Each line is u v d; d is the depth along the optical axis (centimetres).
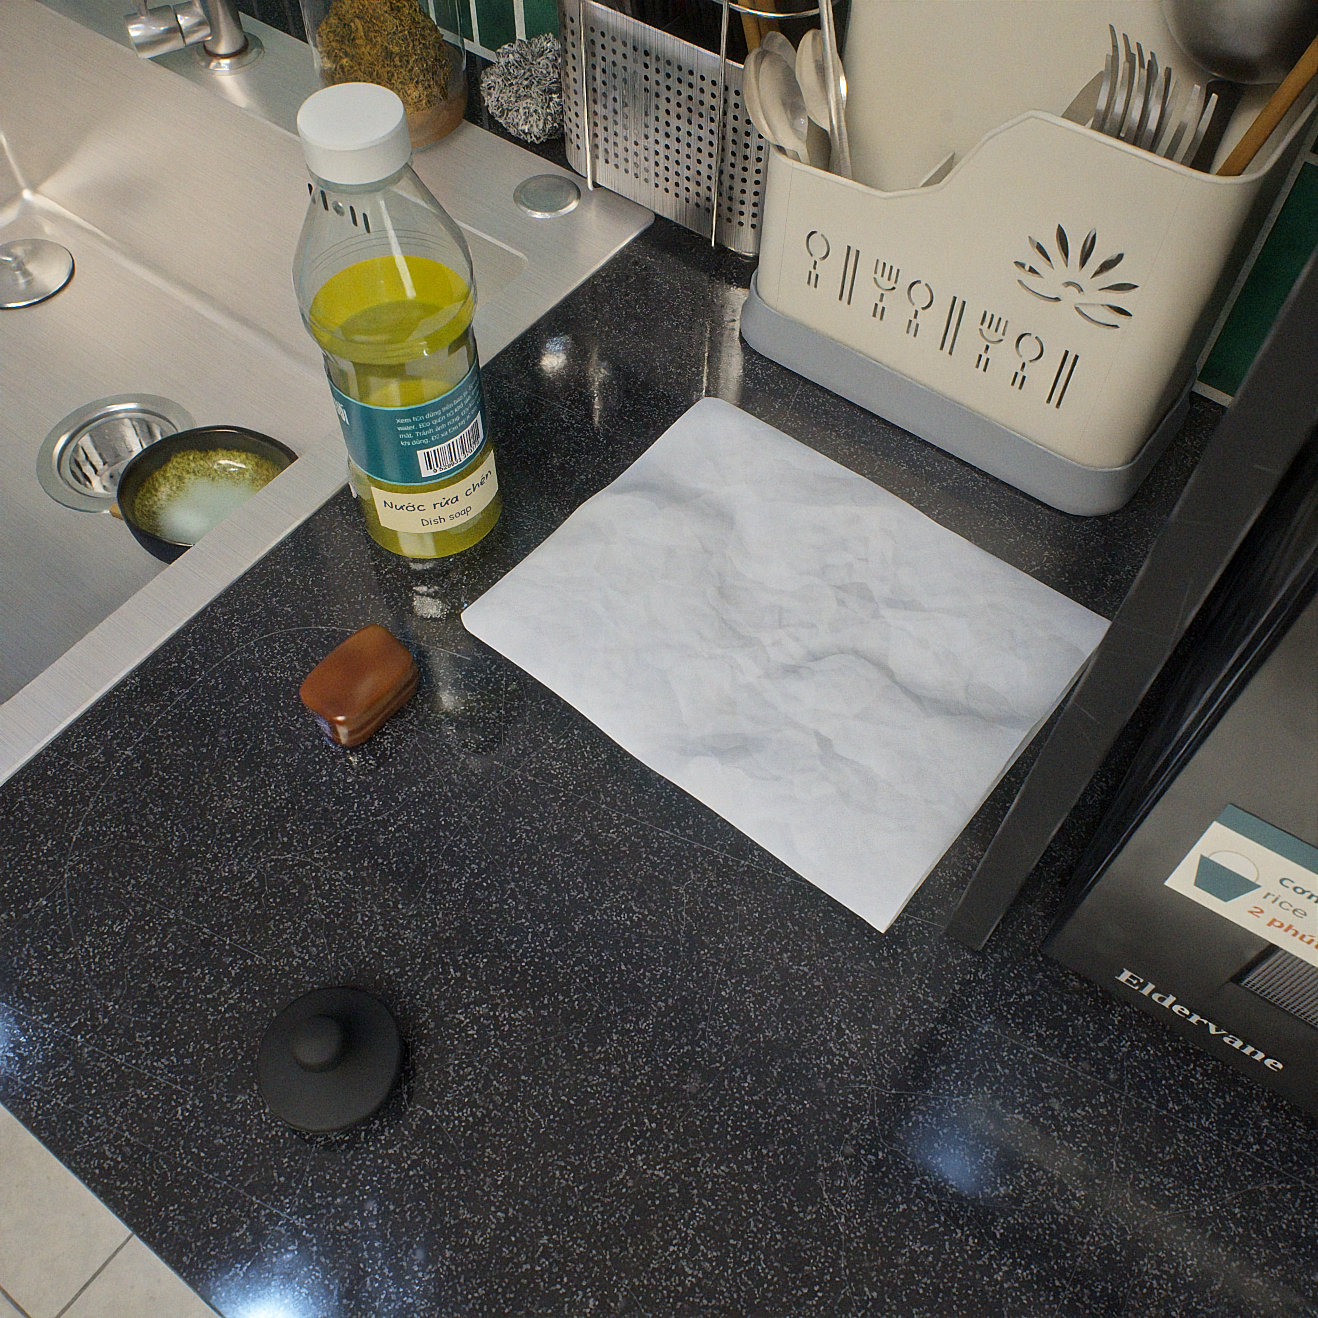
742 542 59.1
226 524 59.2
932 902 49.9
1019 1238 43.2
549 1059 46.3
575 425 63.4
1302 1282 42.5
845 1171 44.3
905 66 57.2
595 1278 42.3
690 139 65.2
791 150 57.8
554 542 58.3
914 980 48.1
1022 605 56.6
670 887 50.0
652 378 65.3
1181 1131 45.2
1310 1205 43.9
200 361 94.6
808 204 57.9
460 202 72.3
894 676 55.2
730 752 52.5
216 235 89.6
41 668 79.5
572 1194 43.7
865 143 61.4
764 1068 46.2
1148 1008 43.3
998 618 56.1
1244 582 44.2
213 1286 41.9
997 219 52.3
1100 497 59.8
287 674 55.1
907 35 56.0
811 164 63.2
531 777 52.6
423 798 52.0
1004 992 47.9
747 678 55.2
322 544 59.0
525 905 49.5
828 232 58.4
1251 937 36.8
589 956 48.4
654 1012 47.3
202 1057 46.1
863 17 56.8
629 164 69.3
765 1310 41.8
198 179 85.8
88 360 94.6
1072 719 34.9
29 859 50.2
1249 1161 44.7
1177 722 39.4
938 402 61.1
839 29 61.8
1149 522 60.6
